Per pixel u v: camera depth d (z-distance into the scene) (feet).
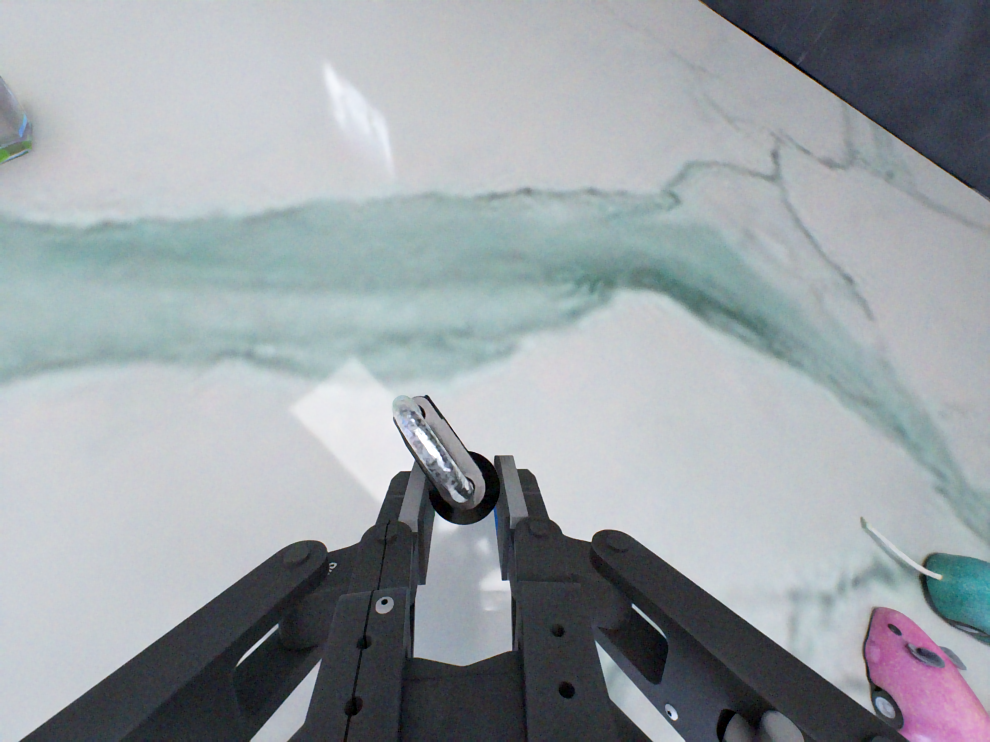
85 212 0.730
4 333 0.635
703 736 0.220
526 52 1.121
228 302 0.715
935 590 0.715
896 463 0.831
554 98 1.069
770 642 0.215
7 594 0.522
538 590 0.225
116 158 0.781
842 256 1.034
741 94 1.224
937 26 1.090
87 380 0.630
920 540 0.775
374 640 0.191
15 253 0.683
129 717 0.169
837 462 0.807
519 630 0.218
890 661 0.643
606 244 0.914
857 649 0.680
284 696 0.244
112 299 0.682
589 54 1.167
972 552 0.785
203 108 0.861
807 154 1.170
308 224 0.801
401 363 0.728
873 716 0.180
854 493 0.788
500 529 0.356
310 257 0.775
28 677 0.497
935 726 0.577
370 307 0.758
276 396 0.670
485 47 1.098
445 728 0.172
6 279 0.665
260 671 0.249
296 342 0.709
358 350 0.723
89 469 0.588
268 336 0.704
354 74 0.975
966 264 1.109
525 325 0.800
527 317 0.808
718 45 1.304
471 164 0.933
